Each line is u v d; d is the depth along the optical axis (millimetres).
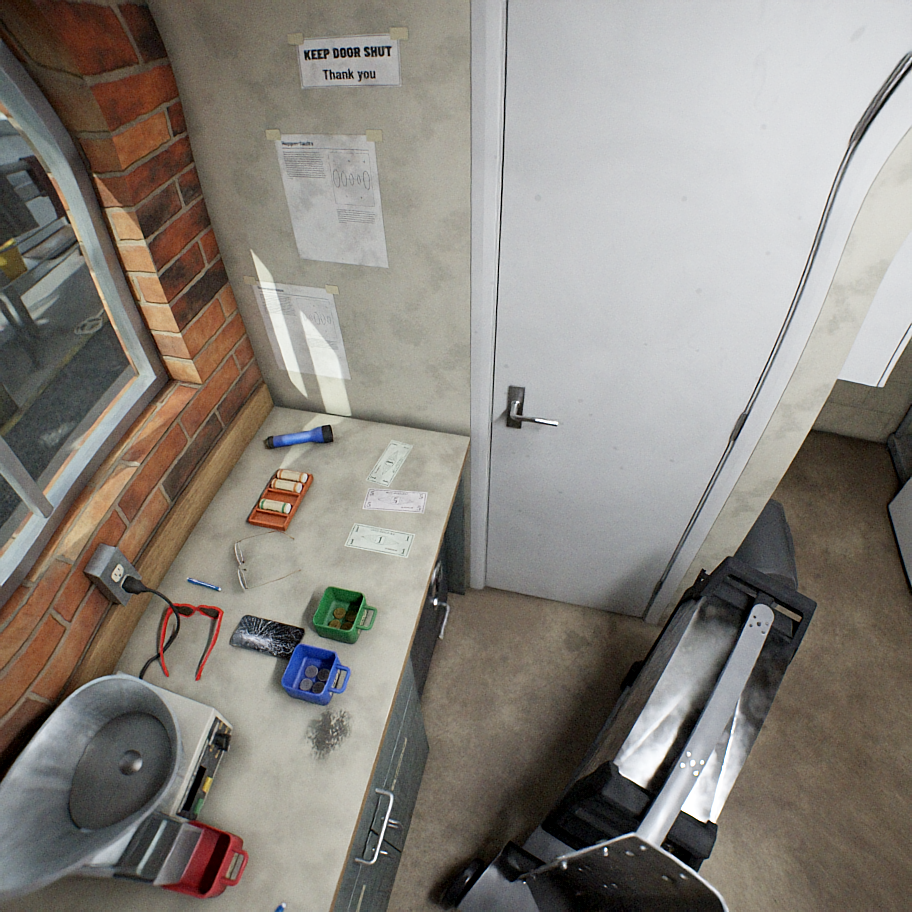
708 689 1166
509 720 1867
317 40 903
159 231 1080
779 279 1055
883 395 2509
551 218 1082
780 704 1850
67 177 921
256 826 890
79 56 814
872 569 2203
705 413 1339
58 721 816
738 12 756
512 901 1377
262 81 977
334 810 920
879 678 1877
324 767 973
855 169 850
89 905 831
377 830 1110
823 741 1738
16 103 846
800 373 1177
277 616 1179
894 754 1714
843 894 1501
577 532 1805
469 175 1041
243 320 1440
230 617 1178
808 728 1775
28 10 785
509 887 1404
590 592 2055
